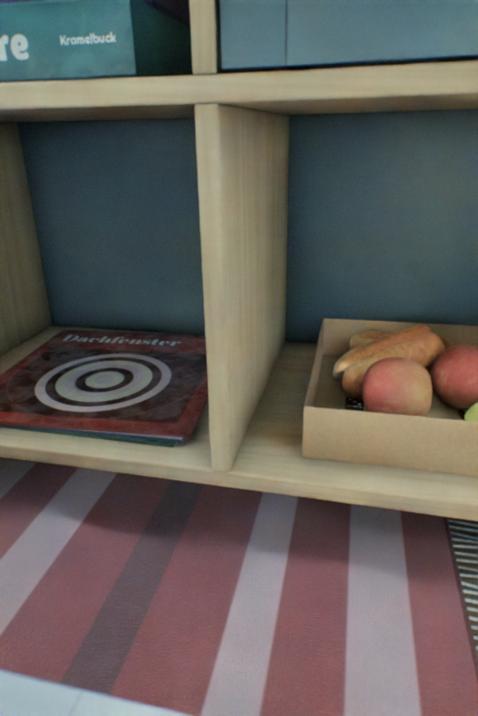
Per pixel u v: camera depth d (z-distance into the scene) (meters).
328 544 0.608
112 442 0.608
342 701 0.442
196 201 0.837
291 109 0.566
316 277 0.839
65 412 0.651
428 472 0.543
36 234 0.923
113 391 0.701
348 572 0.569
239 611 0.526
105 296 0.942
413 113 0.720
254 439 0.608
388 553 0.594
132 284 0.920
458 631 0.501
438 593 0.542
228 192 0.462
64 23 0.456
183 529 0.636
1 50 0.478
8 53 0.477
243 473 0.548
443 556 0.588
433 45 0.366
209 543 0.613
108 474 0.742
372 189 0.769
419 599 0.535
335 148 0.759
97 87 0.429
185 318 0.922
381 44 0.372
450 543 0.607
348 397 0.674
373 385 0.593
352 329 0.801
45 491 0.710
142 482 0.723
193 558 0.592
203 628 0.509
